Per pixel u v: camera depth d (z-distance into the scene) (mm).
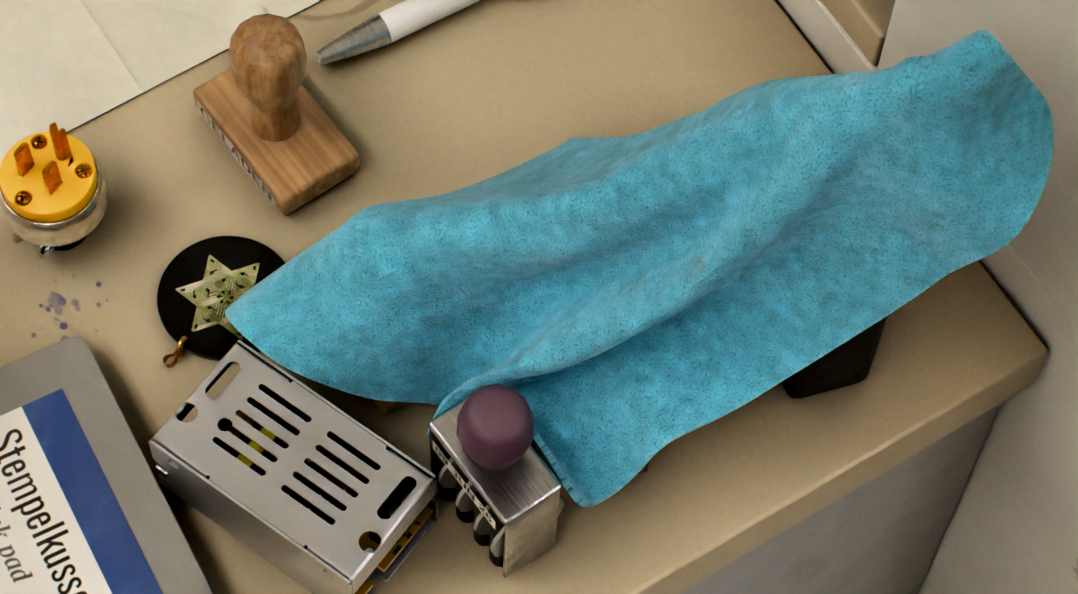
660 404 866
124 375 929
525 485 854
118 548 880
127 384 927
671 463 919
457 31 999
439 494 911
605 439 880
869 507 1020
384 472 873
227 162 970
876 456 928
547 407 890
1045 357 959
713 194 819
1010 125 787
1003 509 1063
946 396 934
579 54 996
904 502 1045
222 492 868
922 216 801
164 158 970
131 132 975
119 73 985
